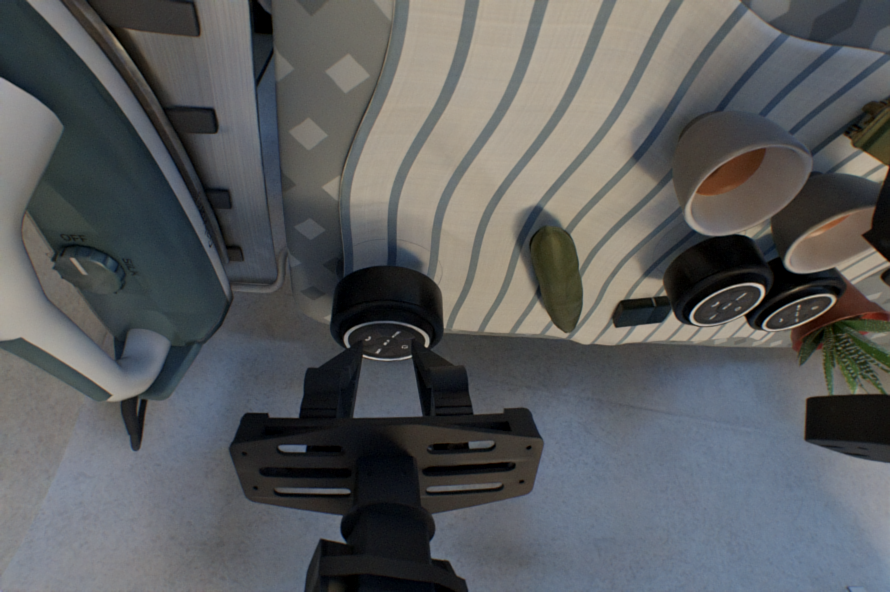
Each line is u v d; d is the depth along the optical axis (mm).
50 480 340
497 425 209
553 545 418
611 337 476
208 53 202
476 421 207
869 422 171
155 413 402
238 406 430
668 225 316
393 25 183
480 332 452
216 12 184
